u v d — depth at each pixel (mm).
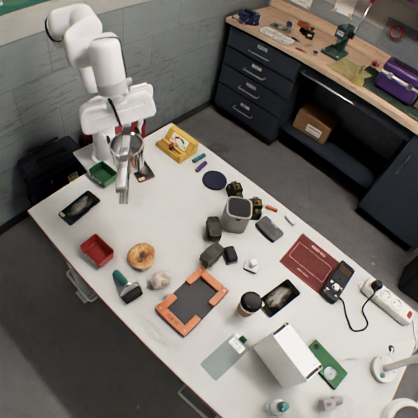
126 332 1686
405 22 1916
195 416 1482
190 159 1375
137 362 1601
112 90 747
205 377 880
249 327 990
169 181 1288
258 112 2536
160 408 1481
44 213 1112
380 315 1074
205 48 2330
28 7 1177
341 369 932
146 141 1400
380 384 925
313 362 782
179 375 873
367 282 1103
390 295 1080
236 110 2681
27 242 1890
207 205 1247
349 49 2232
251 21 2145
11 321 1597
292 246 1190
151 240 1121
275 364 868
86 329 1655
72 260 1027
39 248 1883
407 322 1034
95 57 692
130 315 955
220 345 943
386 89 1880
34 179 1568
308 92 2592
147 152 1362
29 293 1709
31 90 1460
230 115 2851
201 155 1373
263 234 1208
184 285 1036
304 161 2714
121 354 1611
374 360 953
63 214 1113
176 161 1349
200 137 2680
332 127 2418
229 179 1343
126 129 849
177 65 2223
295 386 896
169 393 1532
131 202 1201
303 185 2543
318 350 961
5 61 1256
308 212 2386
